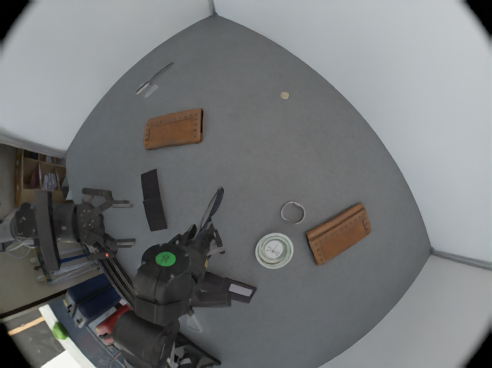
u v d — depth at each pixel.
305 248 0.389
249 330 0.369
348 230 0.358
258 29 0.441
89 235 0.182
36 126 0.225
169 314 0.115
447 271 0.212
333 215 0.393
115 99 0.461
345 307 0.362
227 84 0.439
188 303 0.167
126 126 0.444
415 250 0.361
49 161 0.951
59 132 0.364
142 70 0.467
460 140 0.128
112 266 0.395
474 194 0.116
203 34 0.472
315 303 0.370
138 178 0.424
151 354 0.076
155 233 0.407
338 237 0.358
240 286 0.379
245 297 0.375
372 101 0.338
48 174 0.943
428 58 0.105
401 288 0.349
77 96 0.349
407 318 0.243
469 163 0.118
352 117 0.415
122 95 0.460
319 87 0.427
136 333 0.087
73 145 0.459
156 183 0.413
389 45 0.168
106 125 0.451
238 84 0.437
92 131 0.455
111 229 0.414
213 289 0.372
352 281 0.371
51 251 0.097
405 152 0.333
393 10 0.088
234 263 0.393
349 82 0.361
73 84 0.294
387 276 0.362
